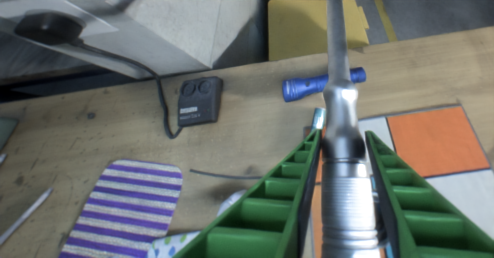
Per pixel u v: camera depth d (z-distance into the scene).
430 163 0.309
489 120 0.335
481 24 1.270
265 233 0.055
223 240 0.054
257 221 0.065
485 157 0.307
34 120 0.401
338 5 0.196
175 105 0.393
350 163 0.110
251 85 0.402
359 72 0.371
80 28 0.258
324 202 0.105
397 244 0.059
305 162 0.102
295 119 0.361
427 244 0.059
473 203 0.281
